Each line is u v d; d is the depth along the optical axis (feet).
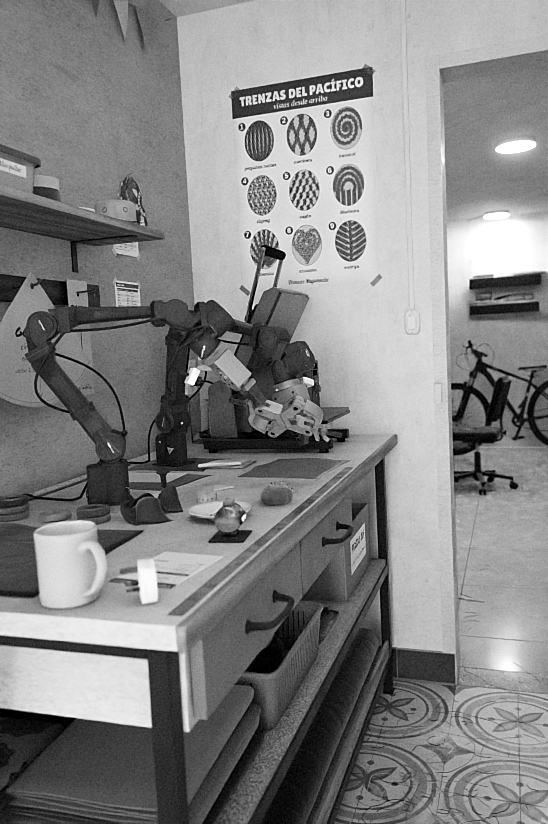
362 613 6.508
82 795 3.355
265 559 3.624
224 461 6.409
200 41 8.303
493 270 24.078
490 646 9.048
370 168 7.834
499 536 13.866
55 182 5.237
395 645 8.291
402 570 8.176
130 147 7.270
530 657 8.696
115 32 7.046
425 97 7.588
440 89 7.613
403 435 8.017
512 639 9.223
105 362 6.734
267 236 8.278
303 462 6.277
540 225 23.487
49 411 5.908
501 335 24.204
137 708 3.077
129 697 3.084
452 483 8.159
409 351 7.903
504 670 8.394
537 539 13.550
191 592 3.112
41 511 4.879
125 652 2.940
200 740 3.748
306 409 5.040
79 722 4.008
